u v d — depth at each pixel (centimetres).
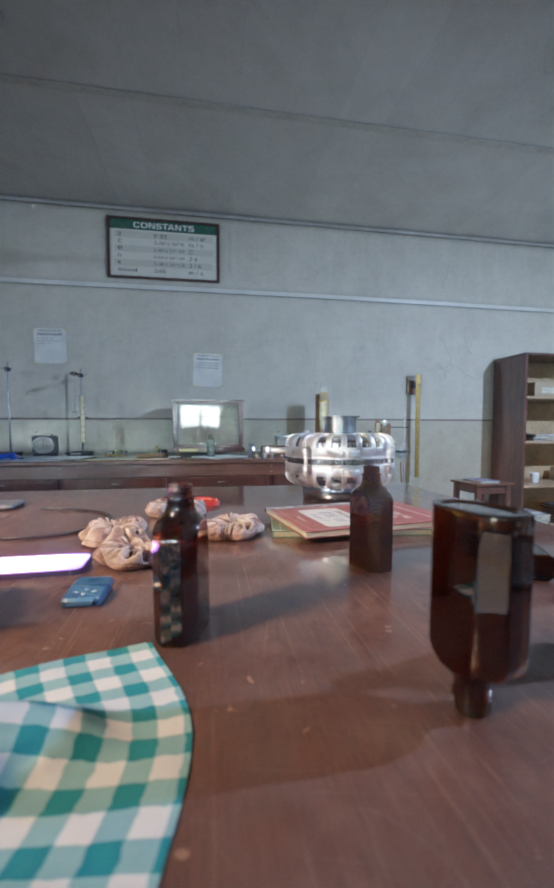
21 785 20.9
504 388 354.0
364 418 349.9
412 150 243.6
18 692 28.5
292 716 26.2
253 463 257.2
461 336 360.4
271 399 335.4
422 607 42.3
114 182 275.7
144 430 320.1
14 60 184.2
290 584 48.6
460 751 23.4
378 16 164.4
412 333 352.4
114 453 302.7
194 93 202.4
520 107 211.1
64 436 310.4
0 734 21.9
